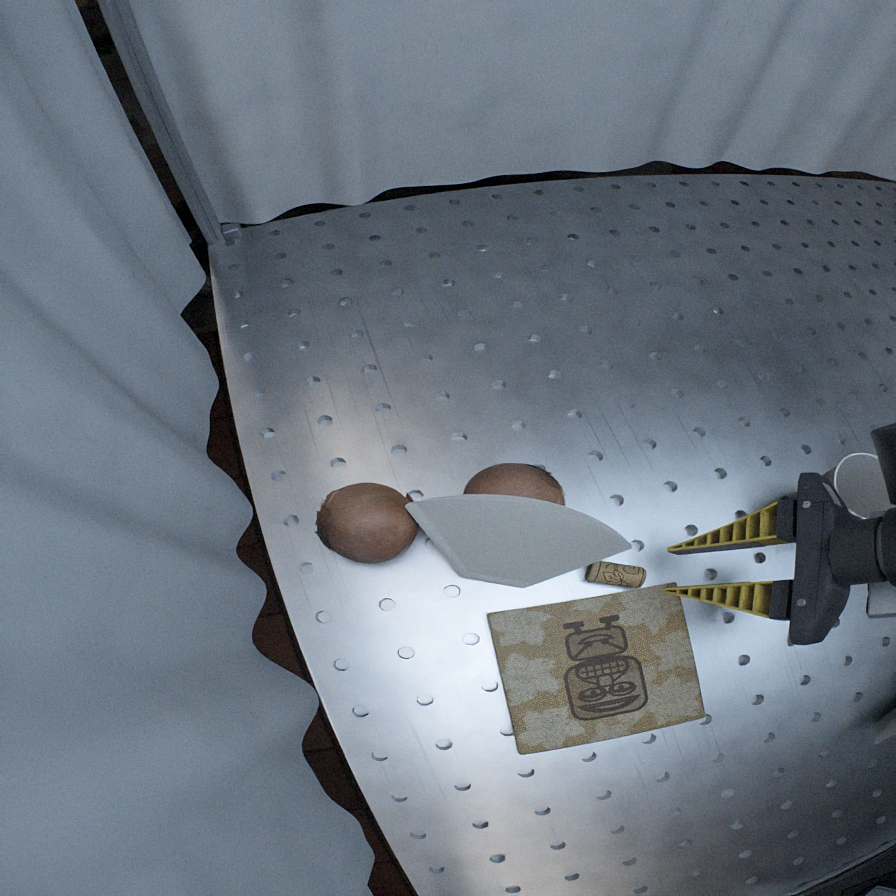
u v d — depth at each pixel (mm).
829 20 389
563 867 370
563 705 428
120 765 151
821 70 489
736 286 613
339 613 471
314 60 422
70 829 105
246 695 316
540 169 680
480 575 473
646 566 487
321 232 637
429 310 589
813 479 347
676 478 519
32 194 235
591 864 371
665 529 500
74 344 292
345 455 526
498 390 553
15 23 186
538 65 487
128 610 258
